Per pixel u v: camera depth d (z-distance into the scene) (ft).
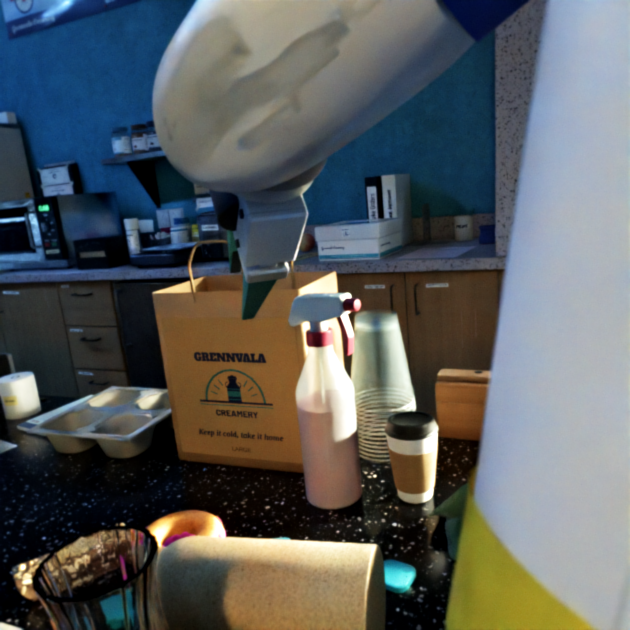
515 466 0.276
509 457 0.280
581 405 0.232
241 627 1.462
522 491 0.272
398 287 6.565
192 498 2.547
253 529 2.264
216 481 2.678
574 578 0.248
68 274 8.636
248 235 1.136
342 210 8.781
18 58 10.724
